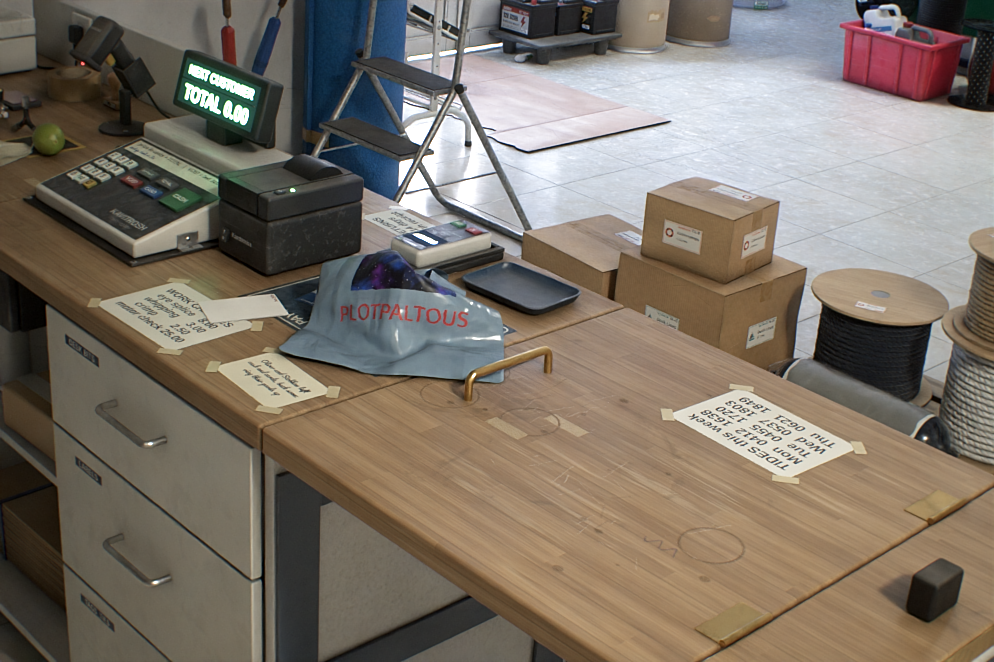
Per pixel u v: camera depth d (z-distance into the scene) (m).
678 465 1.915
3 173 2.760
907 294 3.918
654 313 4.073
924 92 7.341
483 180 5.774
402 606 2.256
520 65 7.434
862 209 5.771
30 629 2.809
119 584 2.383
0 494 2.992
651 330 2.297
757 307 3.995
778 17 8.938
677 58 7.796
